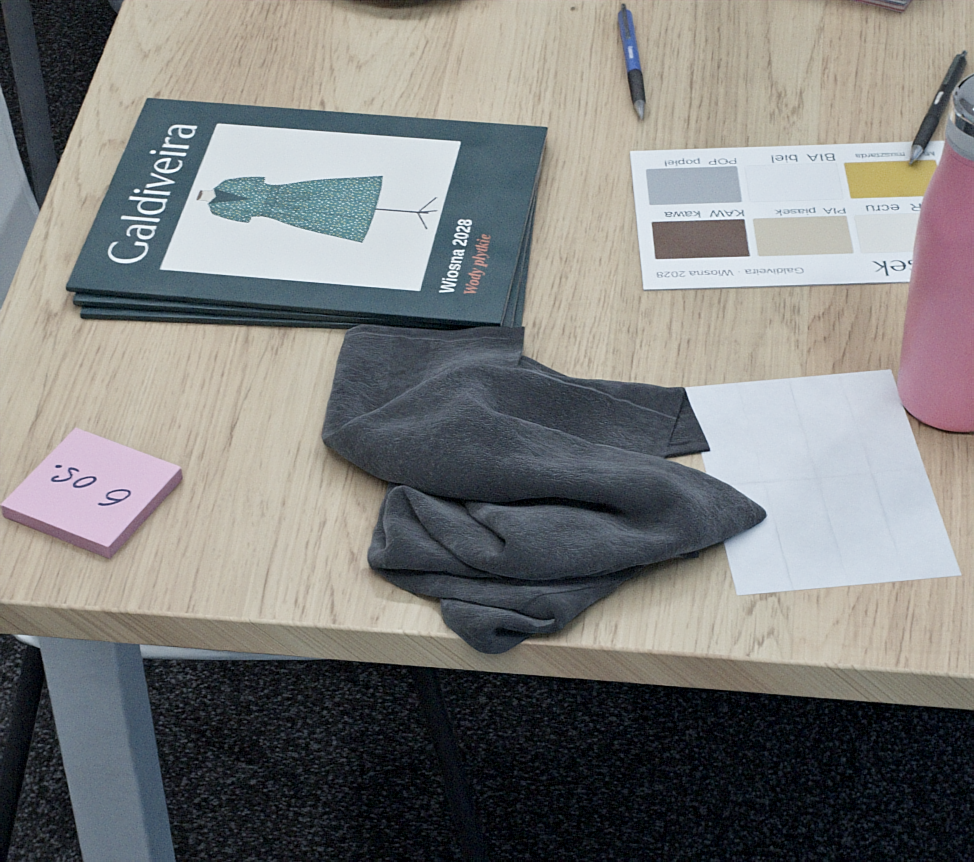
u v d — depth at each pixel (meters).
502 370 1.537
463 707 2.373
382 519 1.479
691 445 1.525
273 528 1.492
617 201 1.703
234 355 1.605
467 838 1.969
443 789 2.304
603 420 1.532
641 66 1.814
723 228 1.676
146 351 1.611
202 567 1.471
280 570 1.467
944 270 1.448
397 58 1.833
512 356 1.574
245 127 1.754
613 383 1.546
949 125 1.409
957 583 1.440
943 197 1.430
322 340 1.612
